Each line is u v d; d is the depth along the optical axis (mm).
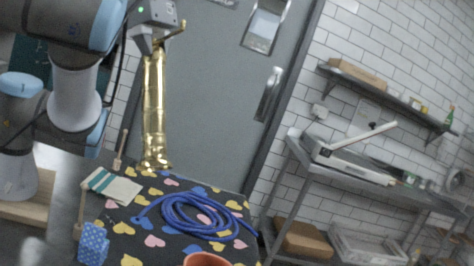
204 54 2119
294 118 2177
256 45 5846
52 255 409
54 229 468
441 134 2098
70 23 274
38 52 3409
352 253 1910
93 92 411
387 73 2121
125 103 2101
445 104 2201
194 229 627
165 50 521
